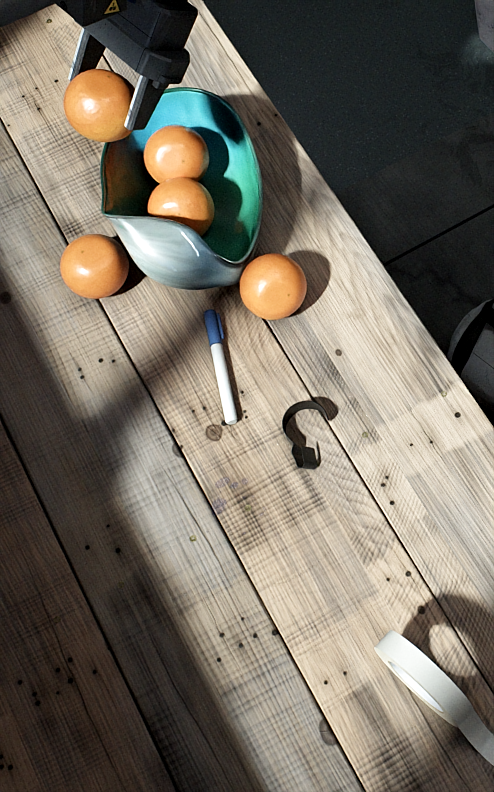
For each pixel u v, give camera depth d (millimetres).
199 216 1274
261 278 1229
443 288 2333
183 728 1089
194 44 1463
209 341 1261
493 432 1220
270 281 1229
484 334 1570
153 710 1097
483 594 1142
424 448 1213
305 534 1173
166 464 1209
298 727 1088
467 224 2401
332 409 1234
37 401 1243
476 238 2385
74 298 1299
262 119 1408
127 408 1238
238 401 1240
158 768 1073
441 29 2638
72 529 1178
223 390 1232
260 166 1377
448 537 1169
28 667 1116
